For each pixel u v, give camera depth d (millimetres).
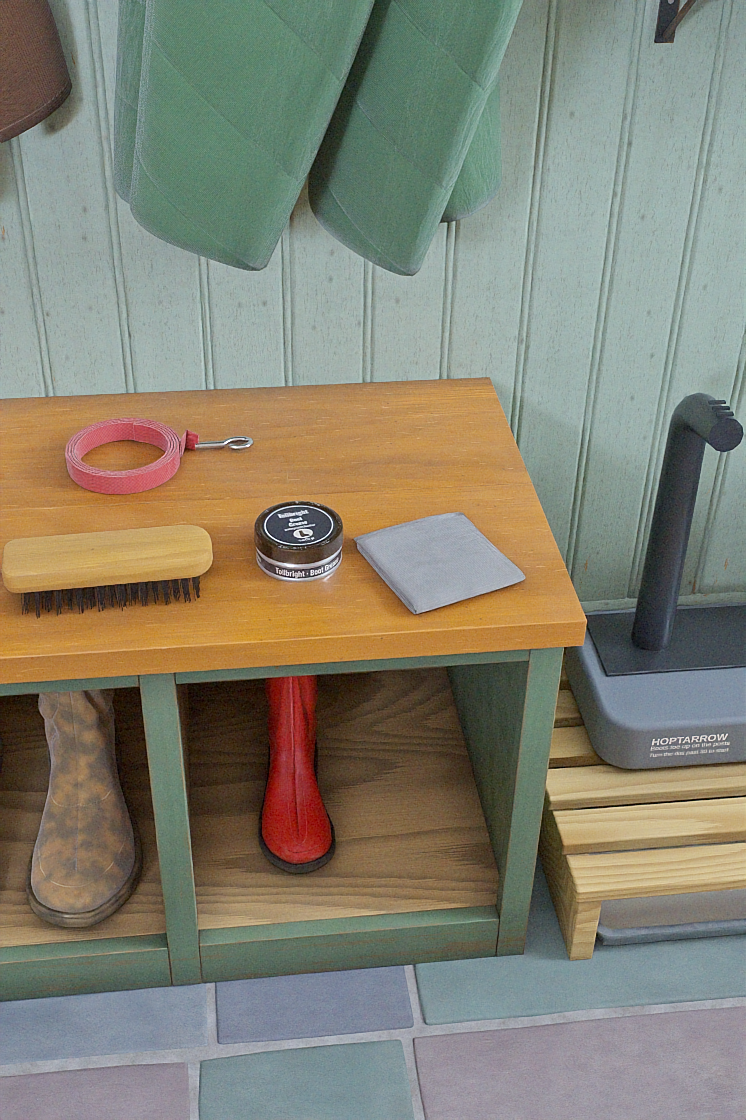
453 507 1251
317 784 1490
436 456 1323
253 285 1364
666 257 1400
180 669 1098
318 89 1012
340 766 1537
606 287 1412
